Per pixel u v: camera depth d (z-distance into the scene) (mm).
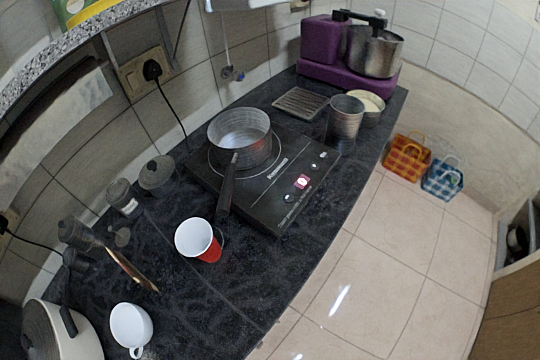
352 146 581
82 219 437
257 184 482
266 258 439
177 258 437
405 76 1208
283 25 777
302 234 470
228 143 563
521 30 394
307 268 422
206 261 417
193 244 414
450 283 1015
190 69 561
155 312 354
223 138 572
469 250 1126
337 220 486
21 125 131
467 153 1212
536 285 436
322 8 917
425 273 1093
